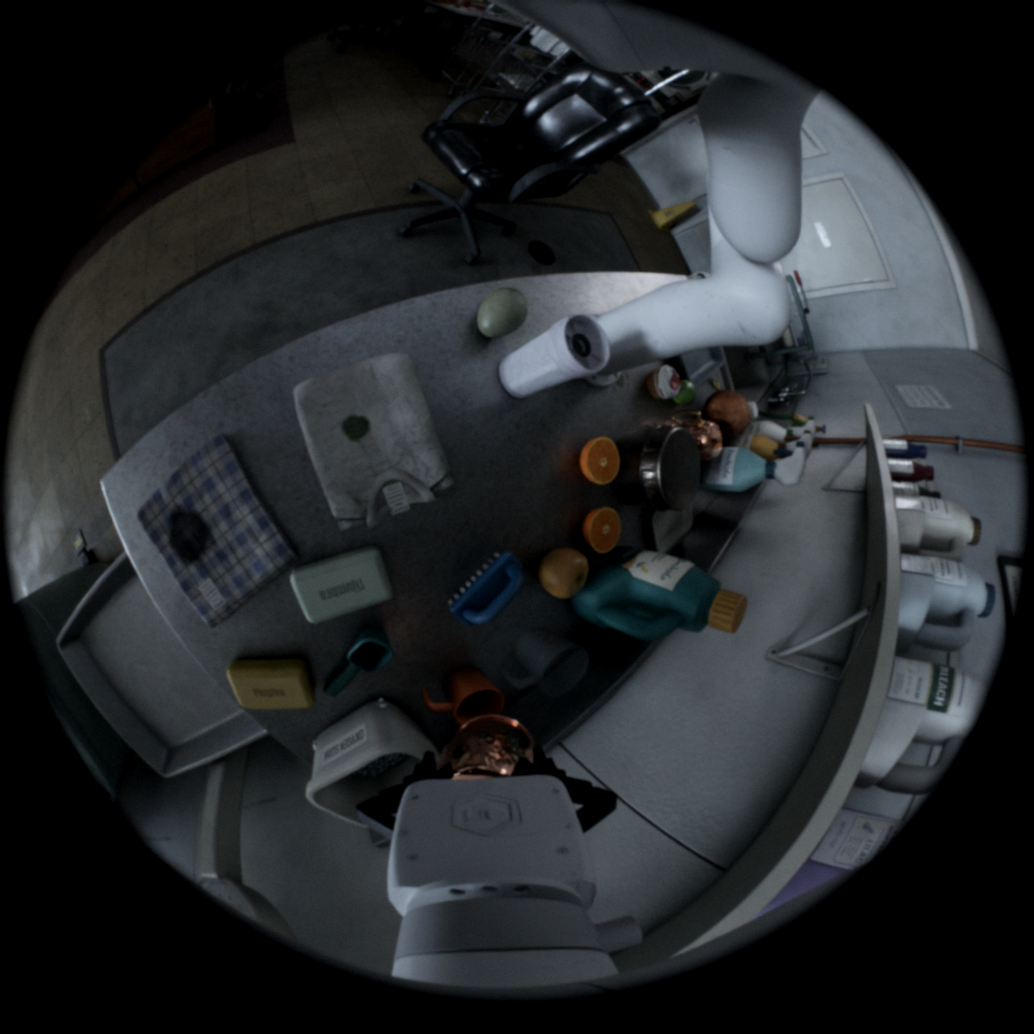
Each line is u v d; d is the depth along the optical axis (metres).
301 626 0.276
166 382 0.614
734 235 0.154
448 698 0.344
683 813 0.180
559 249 1.472
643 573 0.402
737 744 0.225
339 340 0.278
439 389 0.342
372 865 0.175
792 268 1.440
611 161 1.717
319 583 0.259
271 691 0.225
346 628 0.303
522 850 0.073
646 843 0.163
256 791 0.284
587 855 0.069
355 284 0.980
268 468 0.254
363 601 0.283
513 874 0.057
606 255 1.670
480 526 0.382
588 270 1.591
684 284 0.257
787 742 0.184
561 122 0.592
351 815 0.201
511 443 0.396
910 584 0.130
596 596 0.407
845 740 0.075
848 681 0.152
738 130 0.057
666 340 0.313
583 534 0.449
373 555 0.289
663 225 1.998
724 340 0.264
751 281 0.187
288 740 0.253
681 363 0.556
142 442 0.162
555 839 0.080
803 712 0.202
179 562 0.192
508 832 0.086
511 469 0.398
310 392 0.256
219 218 0.534
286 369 0.252
